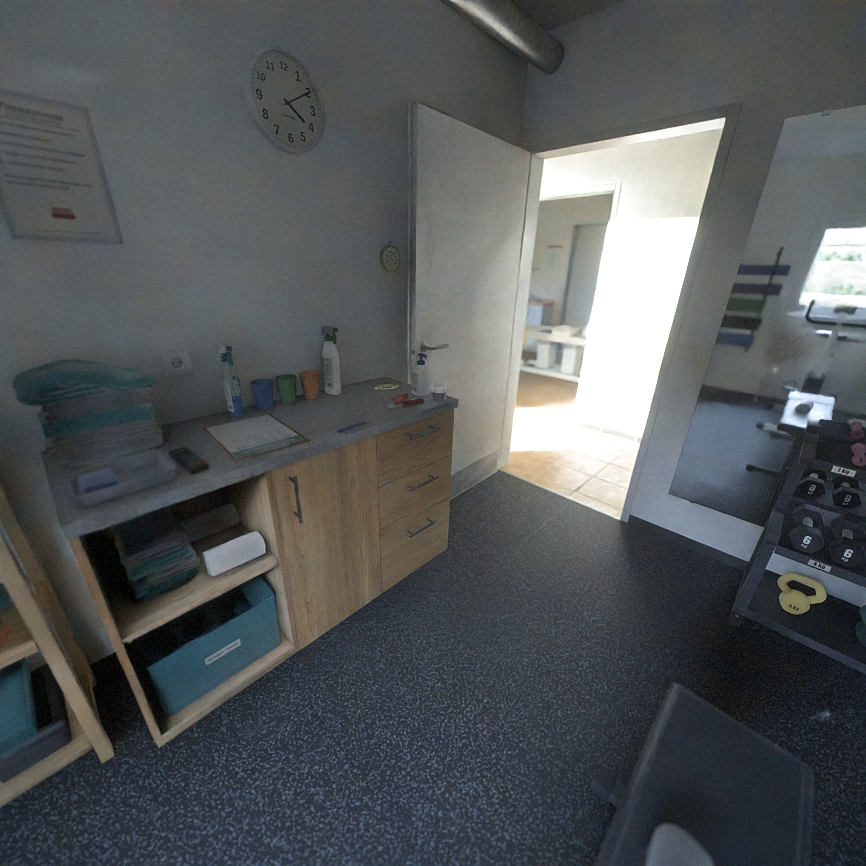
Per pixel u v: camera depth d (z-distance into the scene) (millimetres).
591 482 2849
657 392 2080
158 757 1210
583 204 6348
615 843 719
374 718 1329
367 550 1574
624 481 2874
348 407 1547
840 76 1394
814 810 1127
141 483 947
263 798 1123
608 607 1791
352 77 1469
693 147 2706
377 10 1463
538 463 3109
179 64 1119
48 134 979
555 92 2039
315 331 1668
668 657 1565
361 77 1493
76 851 1014
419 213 1700
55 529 1230
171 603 1137
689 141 2712
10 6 889
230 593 1650
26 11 906
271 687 1418
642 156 2919
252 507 1350
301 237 1509
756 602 1741
